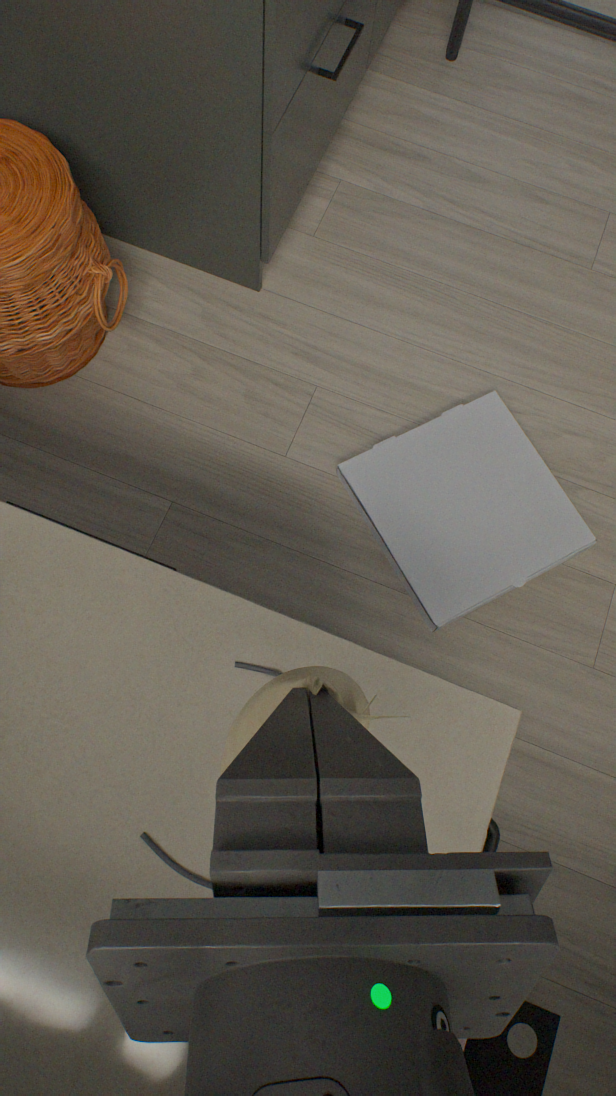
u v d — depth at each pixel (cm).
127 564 75.7
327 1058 14.8
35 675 71.7
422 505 156.1
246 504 159.3
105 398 165.4
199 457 162.2
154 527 156.5
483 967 16.8
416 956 16.3
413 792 18.5
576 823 142.5
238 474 161.4
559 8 181.9
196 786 69.3
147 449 162.1
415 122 196.2
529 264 183.7
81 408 164.3
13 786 68.4
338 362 171.7
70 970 64.0
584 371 174.8
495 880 16.8
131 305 173.4
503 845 140.5
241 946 15.7
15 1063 61.6
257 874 17.0
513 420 163.8
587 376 174.4
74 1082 61.5
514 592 156.5
